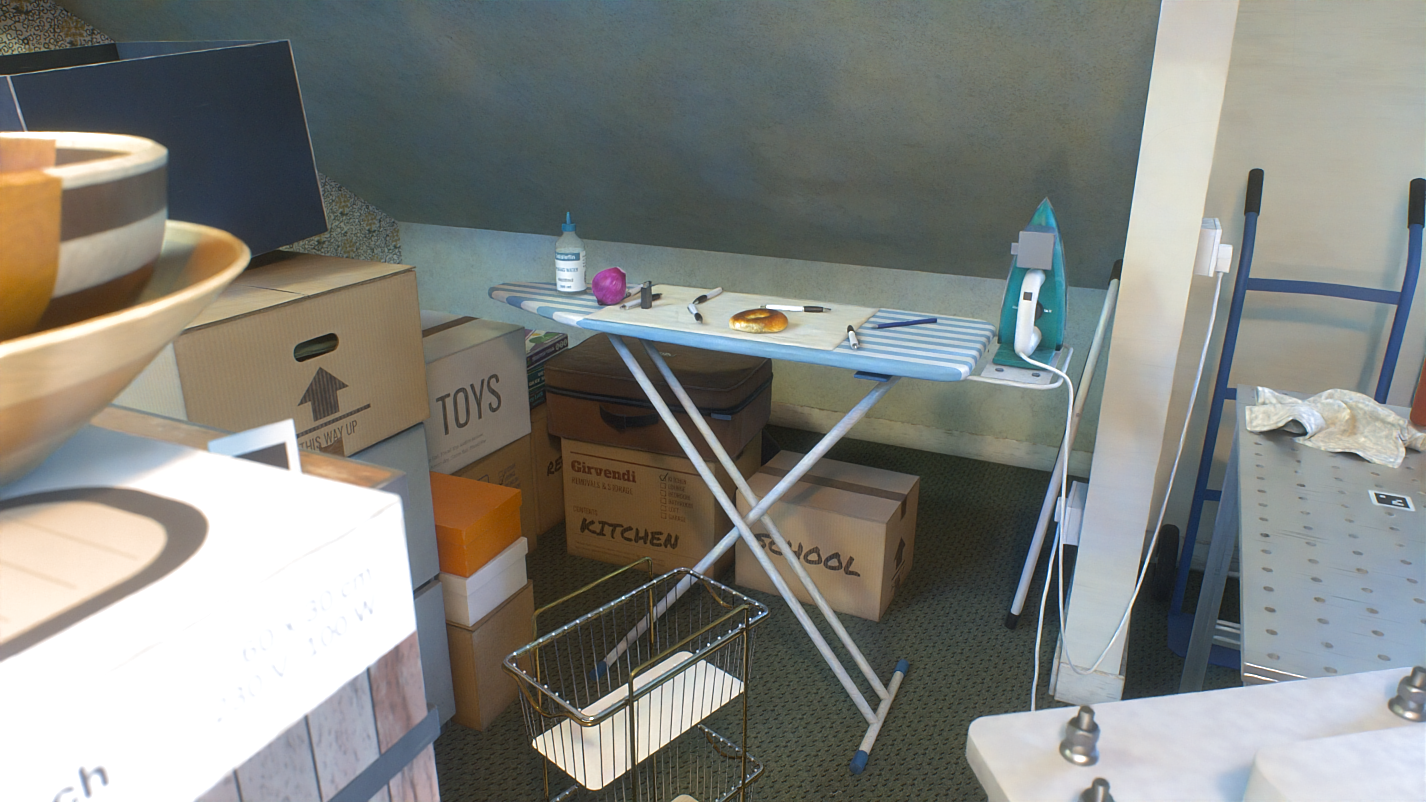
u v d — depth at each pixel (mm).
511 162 3112
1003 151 2290
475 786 1825
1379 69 2102
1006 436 3278
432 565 1819
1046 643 2289
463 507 1908
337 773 606
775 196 2884
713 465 2403
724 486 2491
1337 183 2204
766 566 1961
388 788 662
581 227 3602
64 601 340
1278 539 1244
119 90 1295
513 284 2090
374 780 640
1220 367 2182
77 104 1248
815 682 2142
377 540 416
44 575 357
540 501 2751
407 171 3433
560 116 2680
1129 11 1688
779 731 1985
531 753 1914
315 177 1619
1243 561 1189
